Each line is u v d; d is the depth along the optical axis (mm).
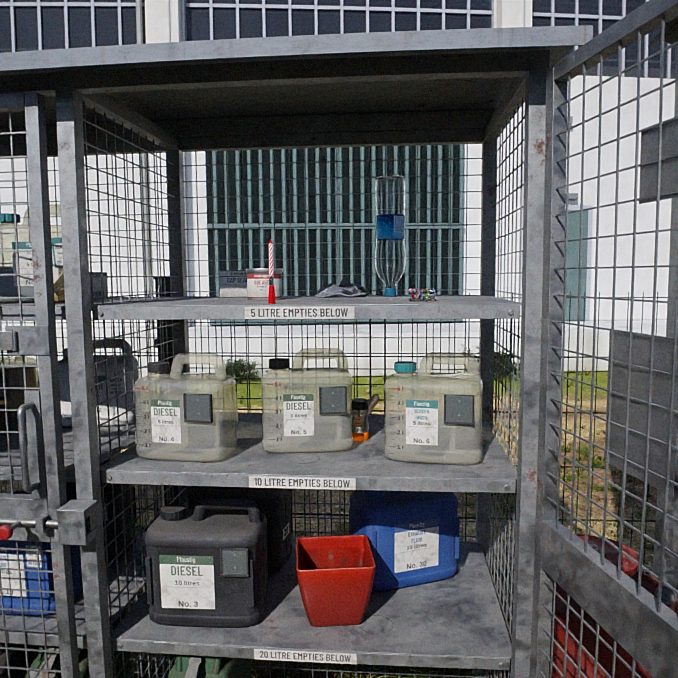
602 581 997
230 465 1432
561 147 1131
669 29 1823
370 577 1457
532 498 1273
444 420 1396
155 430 1458
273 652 1409
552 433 1189
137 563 1833
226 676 1584
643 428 906
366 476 1347
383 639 1439
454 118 1818
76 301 1316
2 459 1483
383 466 1416
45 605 1528
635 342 920
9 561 1523
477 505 1948
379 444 1601
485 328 1876
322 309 1314
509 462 1435
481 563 1819
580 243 1051
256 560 1485
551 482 1199
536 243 1218
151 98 1593
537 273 1224
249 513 1534
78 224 1299
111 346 1840
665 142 839
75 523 1303
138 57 1145
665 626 841
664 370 856
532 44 1080
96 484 1378
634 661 923
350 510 1755
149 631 1475
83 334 1324
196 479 1382
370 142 1850
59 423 1334
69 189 1291
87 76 1264
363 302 1396
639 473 917
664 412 858
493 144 1816
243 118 1874
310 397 1505
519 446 1287
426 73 1204
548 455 1192
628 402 930
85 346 1331
